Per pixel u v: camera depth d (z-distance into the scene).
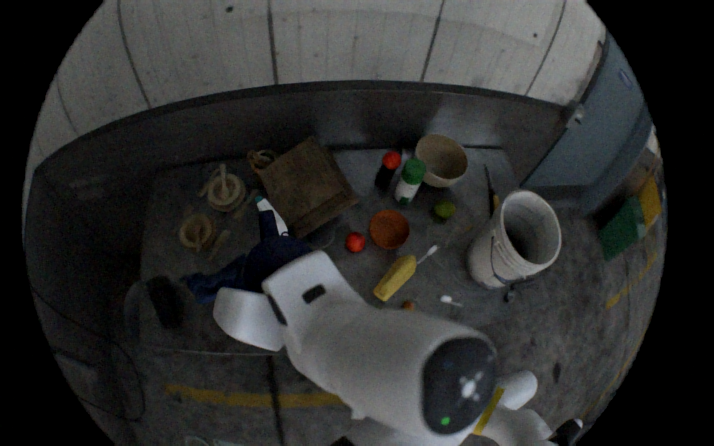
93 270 1.442
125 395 1.289
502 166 1.110
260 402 1.455
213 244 0.913
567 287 1.823
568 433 0.221
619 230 1.683
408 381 0.149
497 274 0.781
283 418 1.423
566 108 0.898
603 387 1.332
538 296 0.887
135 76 0.619
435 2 0.572
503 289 0.897
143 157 0.948
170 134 0.882
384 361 0.166
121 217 1.305
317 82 0.805
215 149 1.001
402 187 0.921
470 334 0.166
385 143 1.094
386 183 0.993
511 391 0.540
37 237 0.735
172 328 0.785
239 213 0.956
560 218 2.080
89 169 0.900
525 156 1.227
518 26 0.600
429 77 0.817
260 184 1.011
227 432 1.334
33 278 0.582
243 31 0.608
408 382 0.148
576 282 1.841
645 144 0.999
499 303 0.876
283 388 1.507
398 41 0.695
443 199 1.025
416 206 1.007
